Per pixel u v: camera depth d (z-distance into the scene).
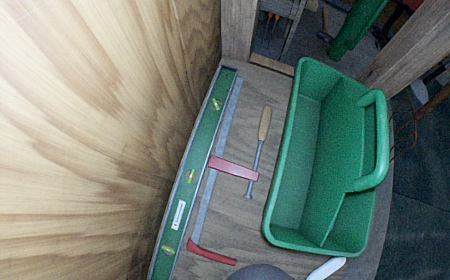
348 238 0.317
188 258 0.373
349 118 0.304
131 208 0.271
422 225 0.538
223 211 0.408
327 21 0.846
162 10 0.194
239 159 0.442
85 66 0.115
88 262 0.158
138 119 0.236
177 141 0.431
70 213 0.128
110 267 0.214
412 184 0.606
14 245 0.058
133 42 0.169
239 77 0.488
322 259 0.371
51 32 0.070
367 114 0.383
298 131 0.462
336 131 0.351
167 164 0.404
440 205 0.560
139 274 0.348
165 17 0.208
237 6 0.346
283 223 0.398
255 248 0.383
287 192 0.419
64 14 0.074
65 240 0.119
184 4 0.239
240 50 0.485
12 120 0.058
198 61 0.402
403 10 0.611
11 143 0.060
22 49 0.053
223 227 0.397
